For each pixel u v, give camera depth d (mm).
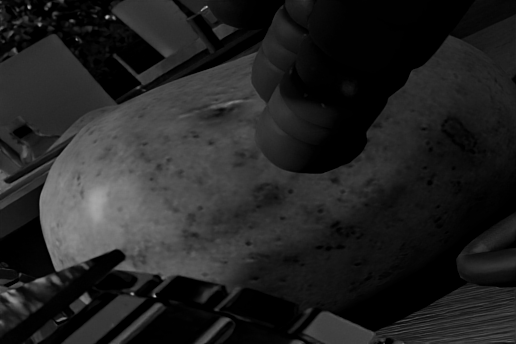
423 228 187
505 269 173
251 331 83
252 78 164
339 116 135
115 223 186
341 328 84
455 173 184
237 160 181
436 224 188
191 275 183
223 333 84
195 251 182
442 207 186
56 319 262
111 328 85
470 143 185
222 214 180
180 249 182
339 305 197
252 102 187
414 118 182
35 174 345
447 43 196
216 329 84
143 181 184
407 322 192
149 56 2607
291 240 182
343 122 136
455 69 189
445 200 186
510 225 181
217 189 181
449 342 173
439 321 184
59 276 98
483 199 192
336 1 121
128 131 192
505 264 173
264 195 180
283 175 180
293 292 188
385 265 191
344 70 128
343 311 206
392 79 130
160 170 184
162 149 186
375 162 180
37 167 508
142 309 87
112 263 93
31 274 293
